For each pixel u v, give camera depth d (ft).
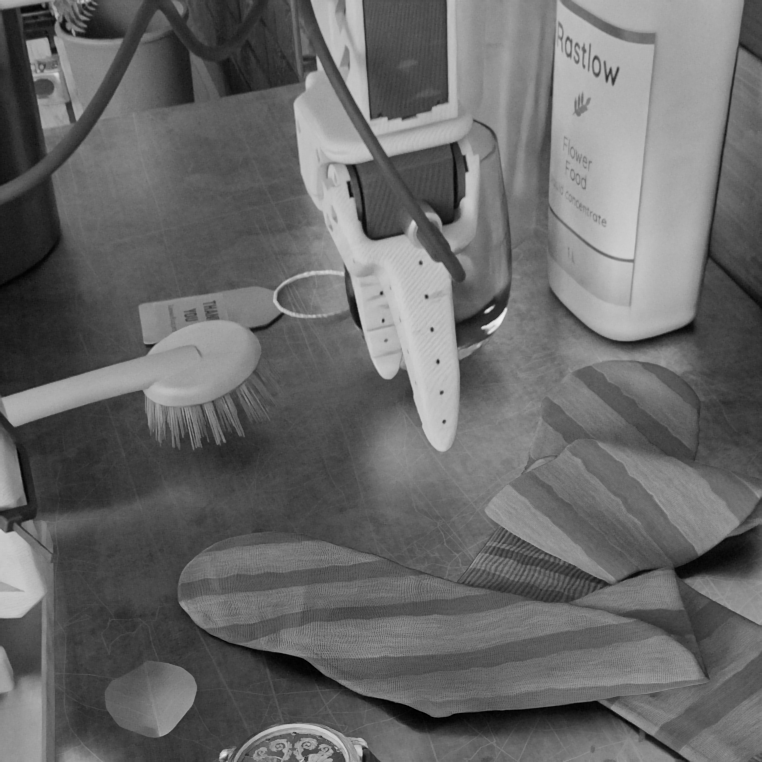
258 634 1.704
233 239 2.562
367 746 1.347
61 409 1.979
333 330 2.278
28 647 1.660
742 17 2.038
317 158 1.337
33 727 1.553
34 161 2.470
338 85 1.169
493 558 1.774
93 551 1.883
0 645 1.667
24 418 1.970
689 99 1.887
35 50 8.189
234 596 1.765
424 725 1.570
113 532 1.912
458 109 1.312
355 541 1.845
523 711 1.572
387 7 1.185
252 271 2.461
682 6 1.797
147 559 1.858
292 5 4.530
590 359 2.130
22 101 2.396
